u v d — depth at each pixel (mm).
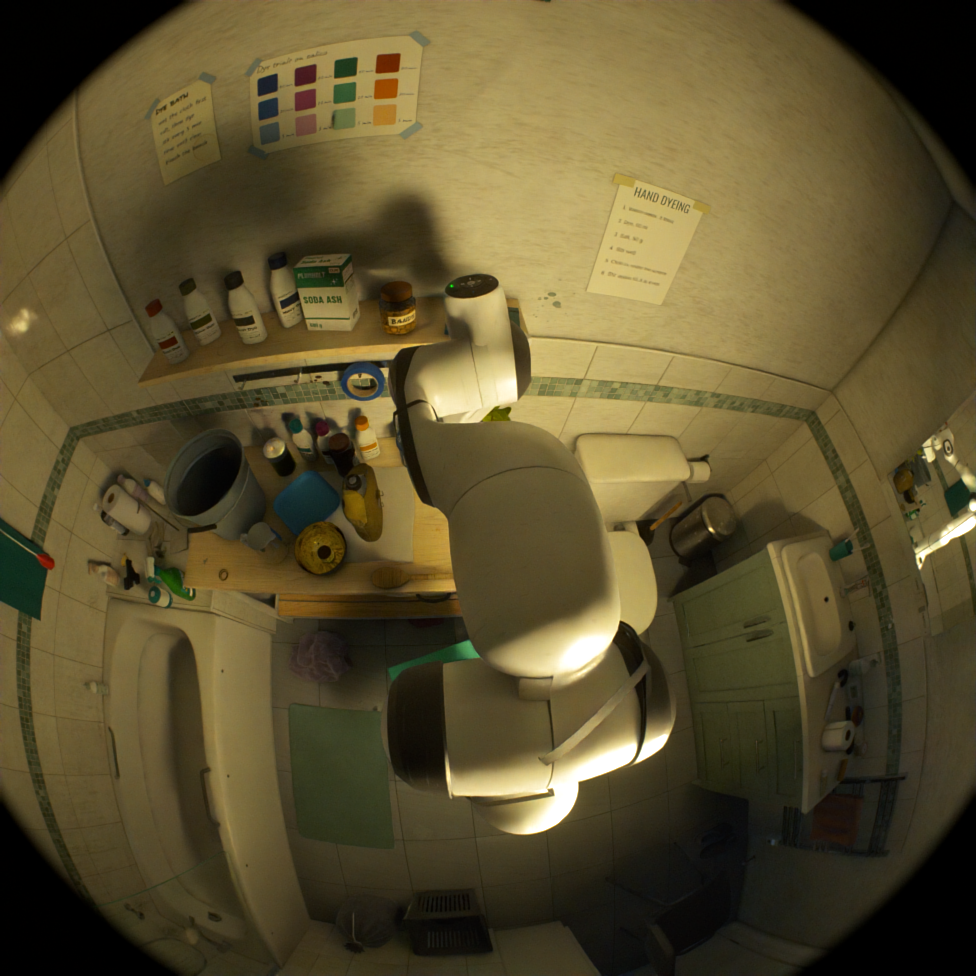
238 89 208
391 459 1097
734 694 1155
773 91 191
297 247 557
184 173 312
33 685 333
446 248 625
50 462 626
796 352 874
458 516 233
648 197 515
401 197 511
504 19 192
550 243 628
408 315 616
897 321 597
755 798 823
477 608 190
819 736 682
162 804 703
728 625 1280
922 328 480
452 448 273
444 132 403
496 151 445
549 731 185
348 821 1094
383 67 265
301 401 944
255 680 1212
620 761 190
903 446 692
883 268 468
